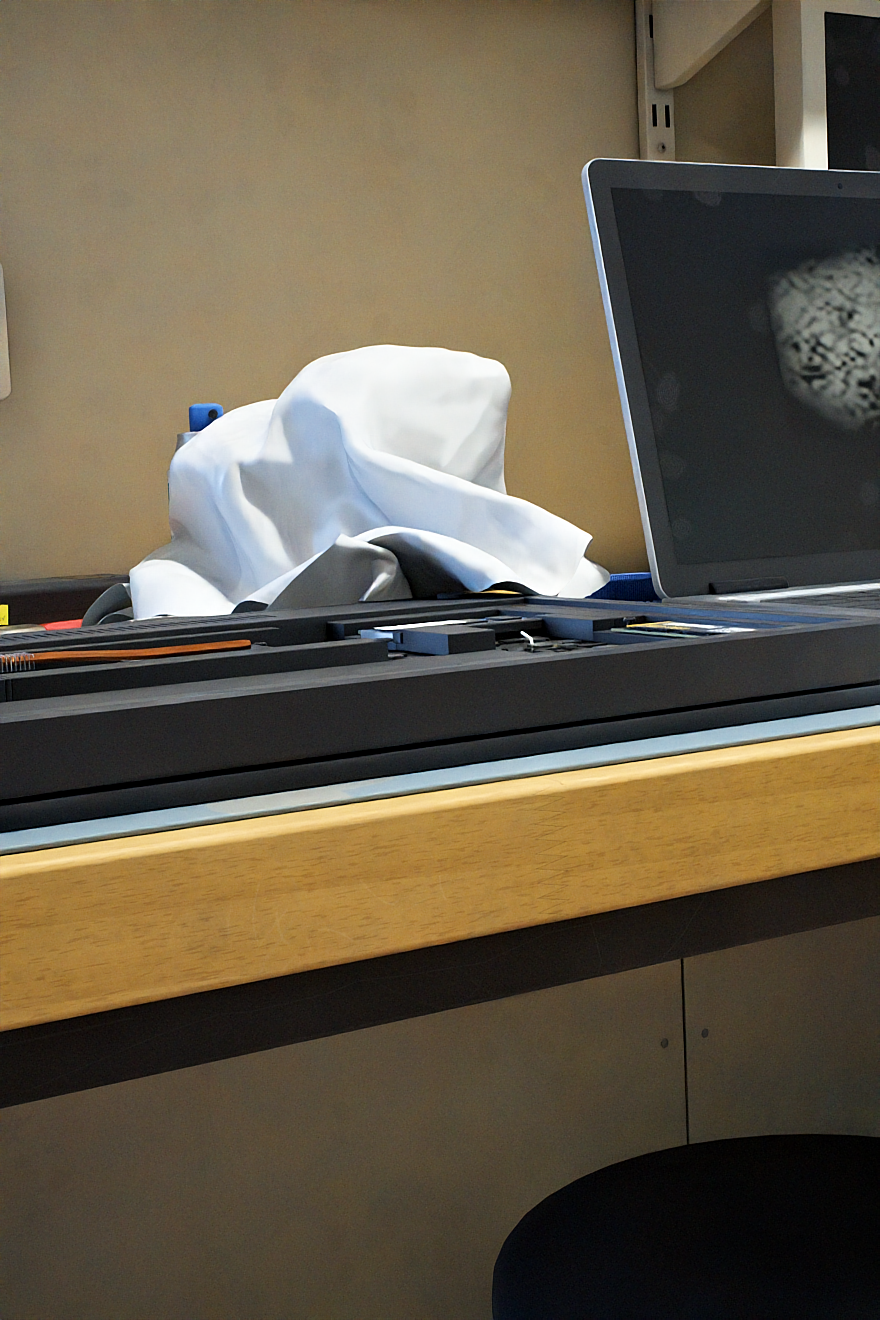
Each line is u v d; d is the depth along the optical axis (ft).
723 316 2.893
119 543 3.794
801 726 1.798
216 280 3.865
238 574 2.818
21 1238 3.787
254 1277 4.073
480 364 2.834
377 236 4.054
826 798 1.736
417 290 4.115
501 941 1.694
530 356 4.282
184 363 3.841
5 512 3.666
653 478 2.775
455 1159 4.327
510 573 2.477
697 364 2.852
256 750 1.538
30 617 3.341
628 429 2.780
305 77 3.939
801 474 2.910
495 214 4.207
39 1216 3.804
